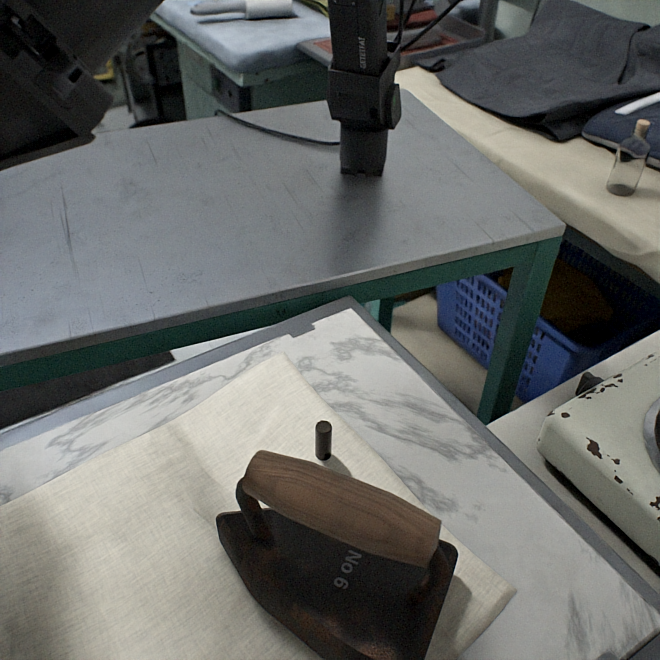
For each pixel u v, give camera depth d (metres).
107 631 0.412
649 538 0.568
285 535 0.424
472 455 0.518
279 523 0.431
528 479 0.516
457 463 0.512
